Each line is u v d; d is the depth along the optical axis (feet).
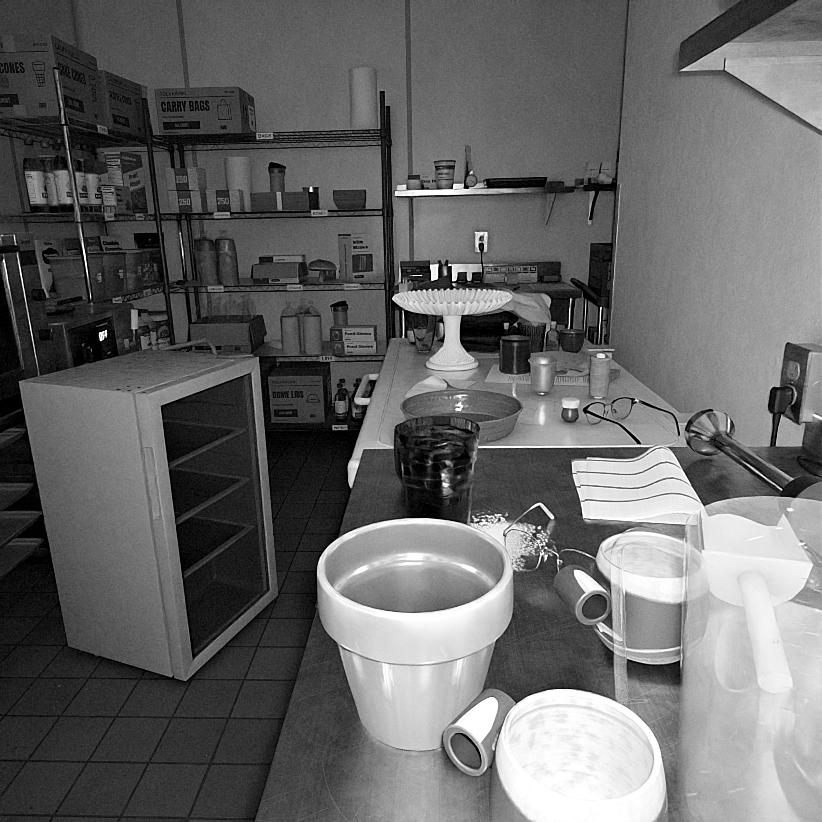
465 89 11.797
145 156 12.331
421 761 1.505
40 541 7.349
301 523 9.414
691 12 5.027
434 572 1.765
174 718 5.763
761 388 4.006
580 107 11.805
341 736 1.582
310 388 11.990
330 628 1.451
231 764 5.262
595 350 6.648
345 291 12.884
